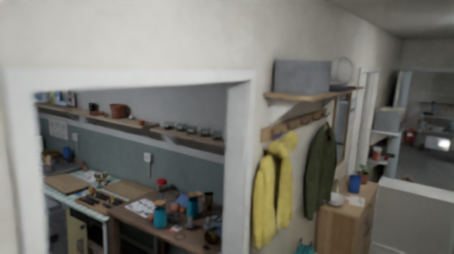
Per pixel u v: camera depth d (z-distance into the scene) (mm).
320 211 2856
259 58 1593
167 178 3162
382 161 4558
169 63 1085
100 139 3700
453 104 8104
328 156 2499
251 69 1520
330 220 2817
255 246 1747
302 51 2039
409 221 3629
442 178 6275
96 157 3807
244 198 1674
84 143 3900
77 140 3922
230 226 1754
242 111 1581
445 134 7974
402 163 7082
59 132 4171
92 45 850
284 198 1938
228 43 1353
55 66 782
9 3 692
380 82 4517
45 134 4390
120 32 913
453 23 3374
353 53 3077
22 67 727
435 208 3471
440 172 6617
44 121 4345
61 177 3482
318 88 1675
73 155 4086
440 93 8208
